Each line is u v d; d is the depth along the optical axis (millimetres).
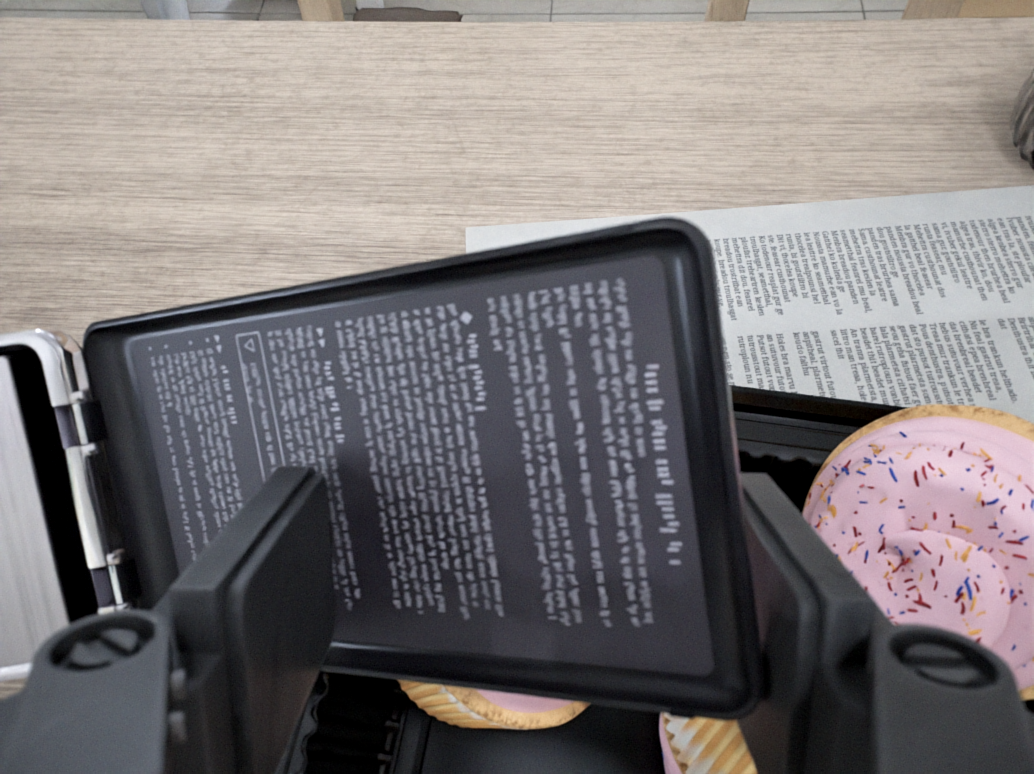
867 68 330
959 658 76
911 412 168
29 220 315
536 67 343
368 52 354
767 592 94
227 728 86
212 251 302
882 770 60
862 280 278
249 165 323
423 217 305
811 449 204
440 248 297
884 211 293
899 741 64
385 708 209
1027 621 137
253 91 345
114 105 345
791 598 85
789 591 86
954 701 69
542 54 346
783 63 335
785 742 87
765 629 94
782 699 88
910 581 144
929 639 79
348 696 191
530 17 1490
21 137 338
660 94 330
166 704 68
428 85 341
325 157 323
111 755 61
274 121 335
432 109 334
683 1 1487
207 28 368
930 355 262
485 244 296
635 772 205
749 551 101
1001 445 153
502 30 356
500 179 312
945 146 307
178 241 305
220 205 313
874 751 64
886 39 338
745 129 318
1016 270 277
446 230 301
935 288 275
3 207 319
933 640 79
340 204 310
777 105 323
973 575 138
